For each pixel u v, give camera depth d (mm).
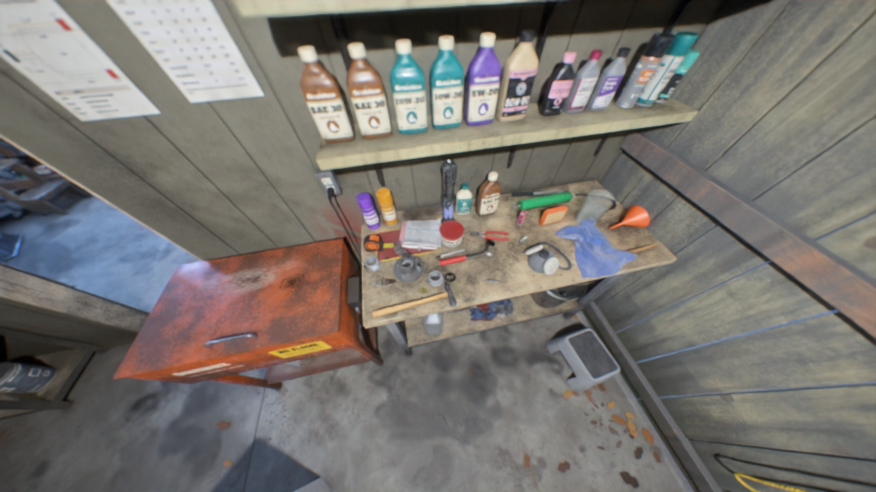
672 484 1219
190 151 797
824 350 707
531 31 642
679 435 1178
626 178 1223
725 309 922
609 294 1481
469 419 1402
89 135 705
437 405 1448
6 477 1281
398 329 1143
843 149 616
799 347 754
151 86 648
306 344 919
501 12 679
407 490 1223
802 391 766
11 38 533
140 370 797
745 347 884
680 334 1106
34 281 1223
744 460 954
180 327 887
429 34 685
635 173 1172
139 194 876
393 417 1415
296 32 624
